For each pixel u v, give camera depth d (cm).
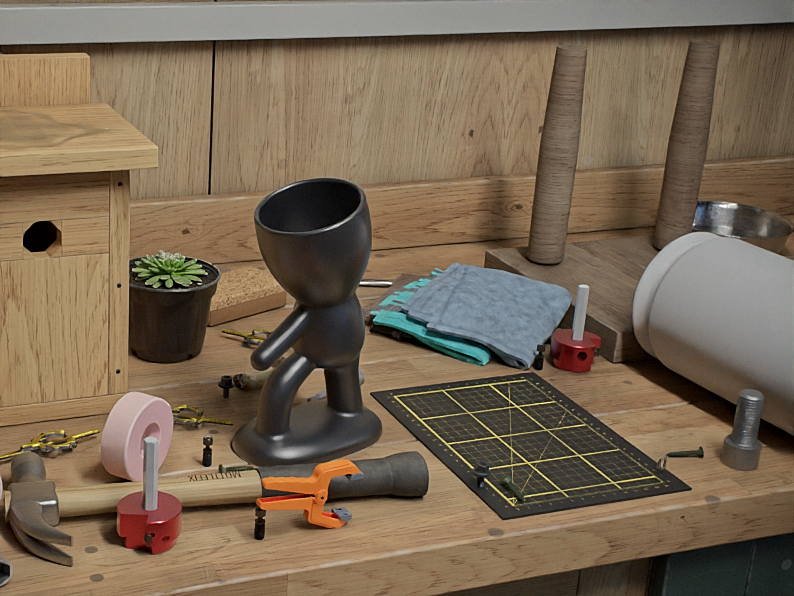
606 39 171.4
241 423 120.9
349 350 113.7
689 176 156.1
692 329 125.9
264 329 138.5
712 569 118.6
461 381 130.9
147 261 131.7
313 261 107.5
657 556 117.7
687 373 129.5
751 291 122.2
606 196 176.7
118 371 120.2
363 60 160.3
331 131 162.0
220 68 154.3
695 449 120.2
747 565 119.9
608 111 175.2
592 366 136.4
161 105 153.2
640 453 118.4
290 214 114.9
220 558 99.9
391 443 118.8
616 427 123.6
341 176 164.5
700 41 152.6
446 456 116.1
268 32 152.2
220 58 153.9
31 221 112.7
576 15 165.7
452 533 104.7
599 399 129.1
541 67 169.4
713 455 119.3
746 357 120.5
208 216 157.3
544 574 107.8
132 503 101.0
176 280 129.9
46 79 122.7
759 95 182.9
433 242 169.6
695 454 119.3
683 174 156.1
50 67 122.4
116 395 121.1
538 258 153.5
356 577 101.1
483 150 170.5
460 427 121.5
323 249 107.0
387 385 129.9
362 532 104.2
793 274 122.1
